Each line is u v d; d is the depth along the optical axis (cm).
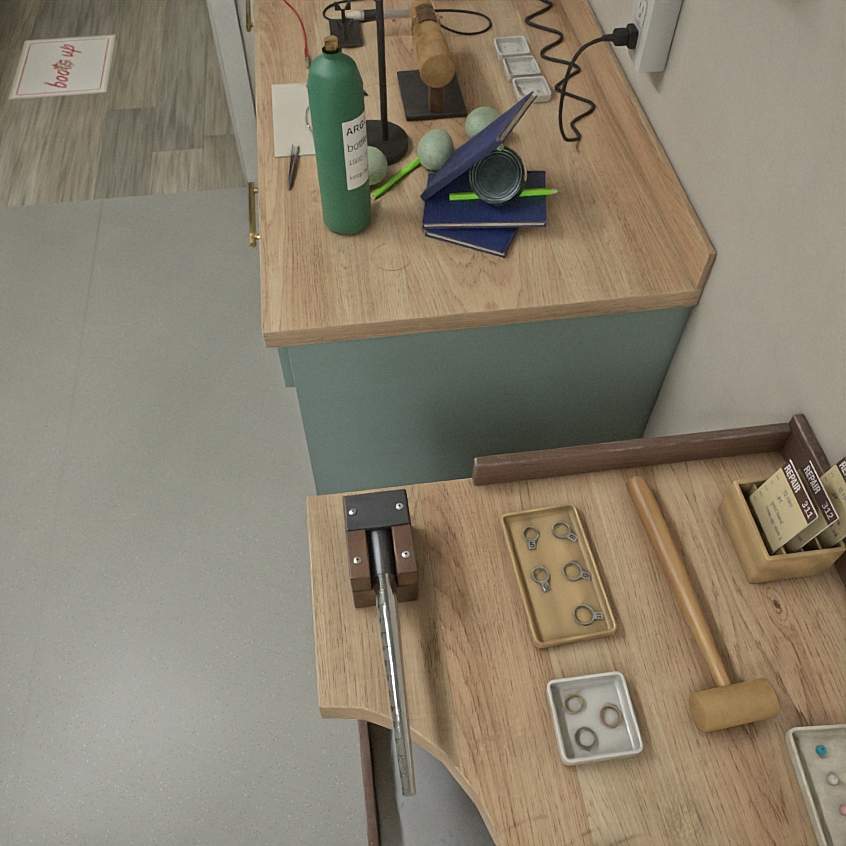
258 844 156.8
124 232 260.3
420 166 136.1
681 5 116.4
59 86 308.8
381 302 117.4
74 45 326.0
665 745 79.4
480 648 85.1
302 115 144.0
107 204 268.4
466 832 97.1
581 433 147.9
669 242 125.2
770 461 99.0
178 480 205.4
